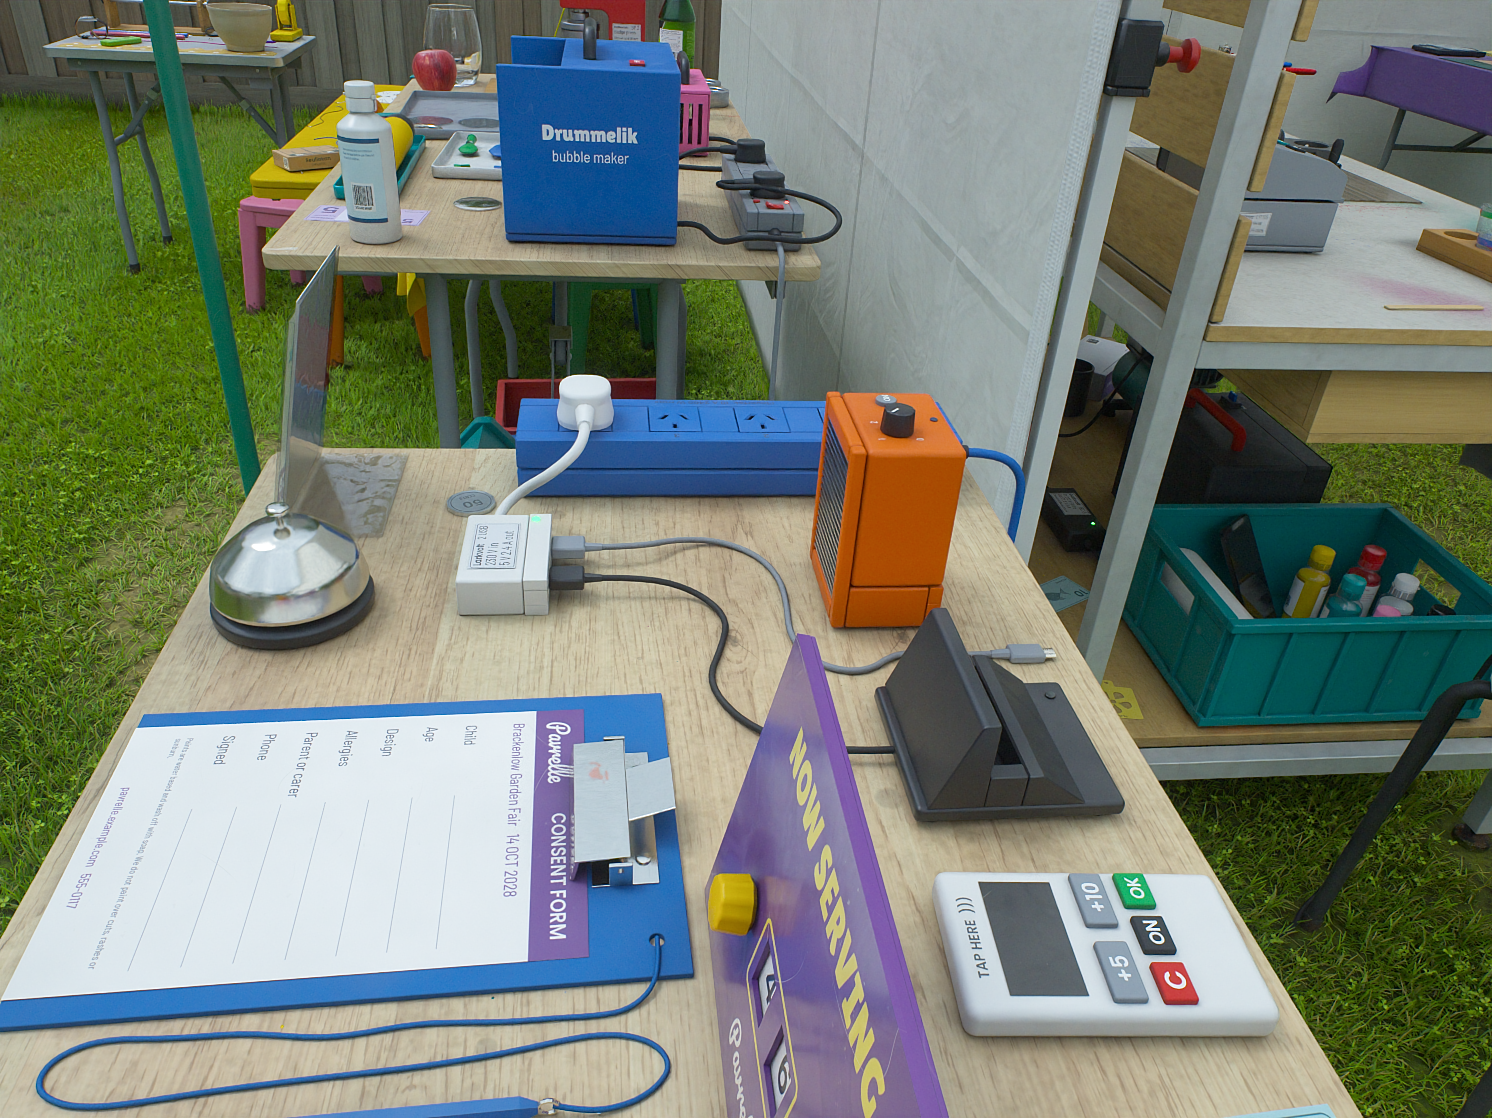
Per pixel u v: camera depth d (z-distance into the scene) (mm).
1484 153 3780
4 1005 393
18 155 4224
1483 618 1361
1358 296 1162
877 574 603
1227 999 409
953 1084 391
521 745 523
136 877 443
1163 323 1087
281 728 523
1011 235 1025
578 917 439
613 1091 381
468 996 410
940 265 1246
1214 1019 405
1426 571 2185
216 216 3749
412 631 600
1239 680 1376
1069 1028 404
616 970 420
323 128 2756
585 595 639
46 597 1846
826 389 1895
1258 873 1469
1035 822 504
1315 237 1281
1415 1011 1292
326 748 513
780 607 640
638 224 1215
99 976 404
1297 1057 408
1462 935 1391
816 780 344
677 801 502
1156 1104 389
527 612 618
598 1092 381
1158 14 814
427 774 503
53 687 1643
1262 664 1366
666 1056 392
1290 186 1245
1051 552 1771
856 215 1655
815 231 1972
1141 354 2154
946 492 579
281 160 2378
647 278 1261
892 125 1439
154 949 415
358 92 1113
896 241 1428
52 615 1805
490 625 609
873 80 1544
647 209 1208
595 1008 409
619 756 502
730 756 530
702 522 719
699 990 418
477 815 483
